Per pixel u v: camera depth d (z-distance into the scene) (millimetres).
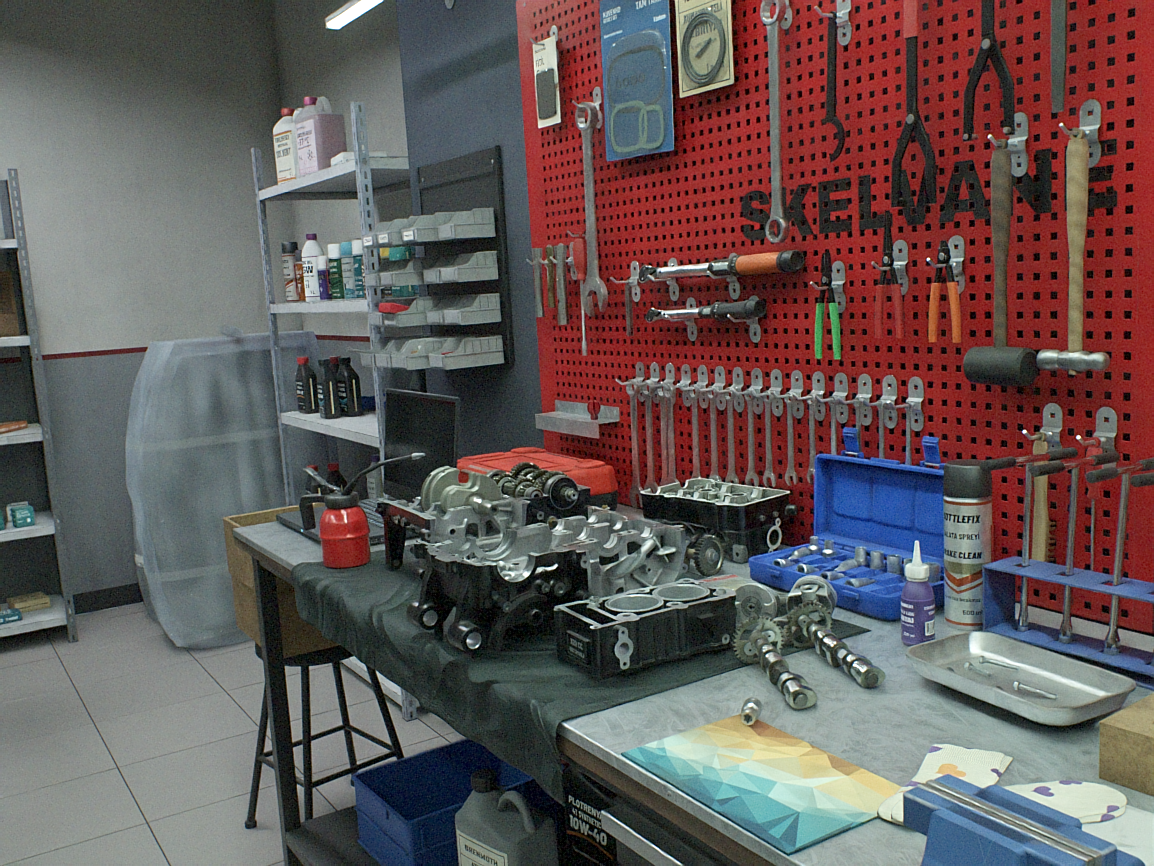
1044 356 1528
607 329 2520
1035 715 1203
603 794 2243
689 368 2279
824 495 1937
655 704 1358
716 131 2117
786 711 1313
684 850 1175
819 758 1176
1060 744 1182
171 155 5218
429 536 1868
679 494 2118
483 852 2098
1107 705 1210
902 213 1807
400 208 4424
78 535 5150
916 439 1798
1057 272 1546
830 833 1020
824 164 1892
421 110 3272
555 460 2560
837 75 1841
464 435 3306
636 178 2353
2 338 4514
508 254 2938
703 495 2091
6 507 4978
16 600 4861
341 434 3860
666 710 1337
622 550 1660
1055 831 767
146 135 5151
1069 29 1522
